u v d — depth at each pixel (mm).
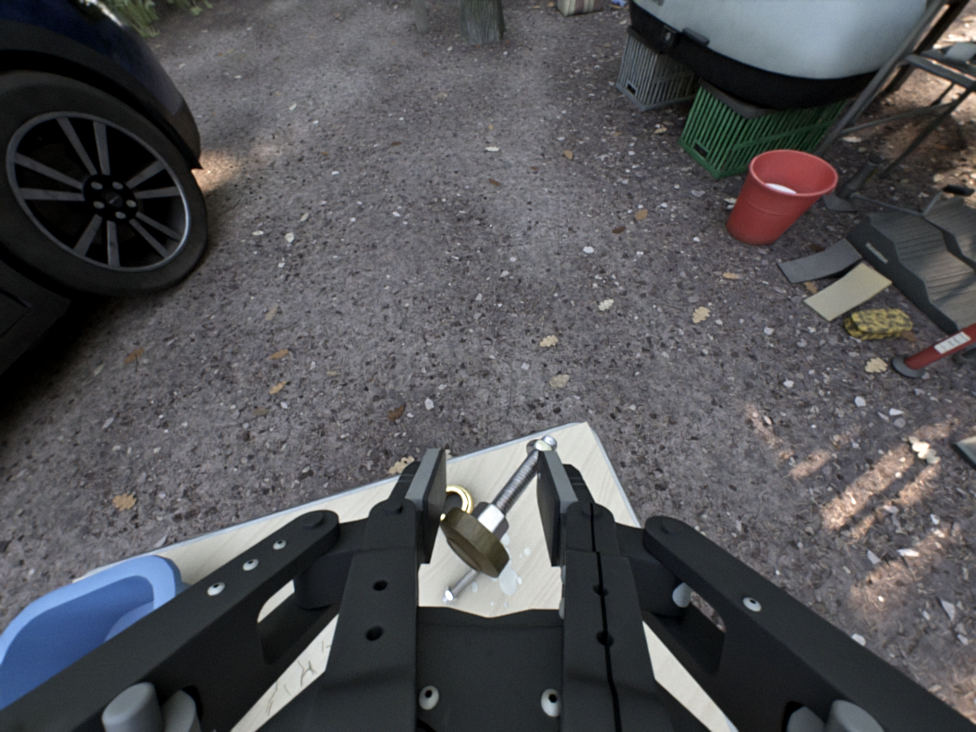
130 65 1302
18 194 1068
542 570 318
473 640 56
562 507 97
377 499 361
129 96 1337
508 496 128
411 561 65
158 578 276
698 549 76
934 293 1185
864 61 1182
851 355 1150
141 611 323
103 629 311
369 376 1260
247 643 64
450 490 333
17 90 1031
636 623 53
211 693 59
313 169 1966
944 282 1188
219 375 1317
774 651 56
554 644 56
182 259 1550
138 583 293
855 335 1168
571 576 62
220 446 1172
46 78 1088
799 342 1185
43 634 278
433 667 52
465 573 322
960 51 1420
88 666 51
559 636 57
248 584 65
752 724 61
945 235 1257
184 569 343
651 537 81
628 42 1981
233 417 1223
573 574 62
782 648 55
